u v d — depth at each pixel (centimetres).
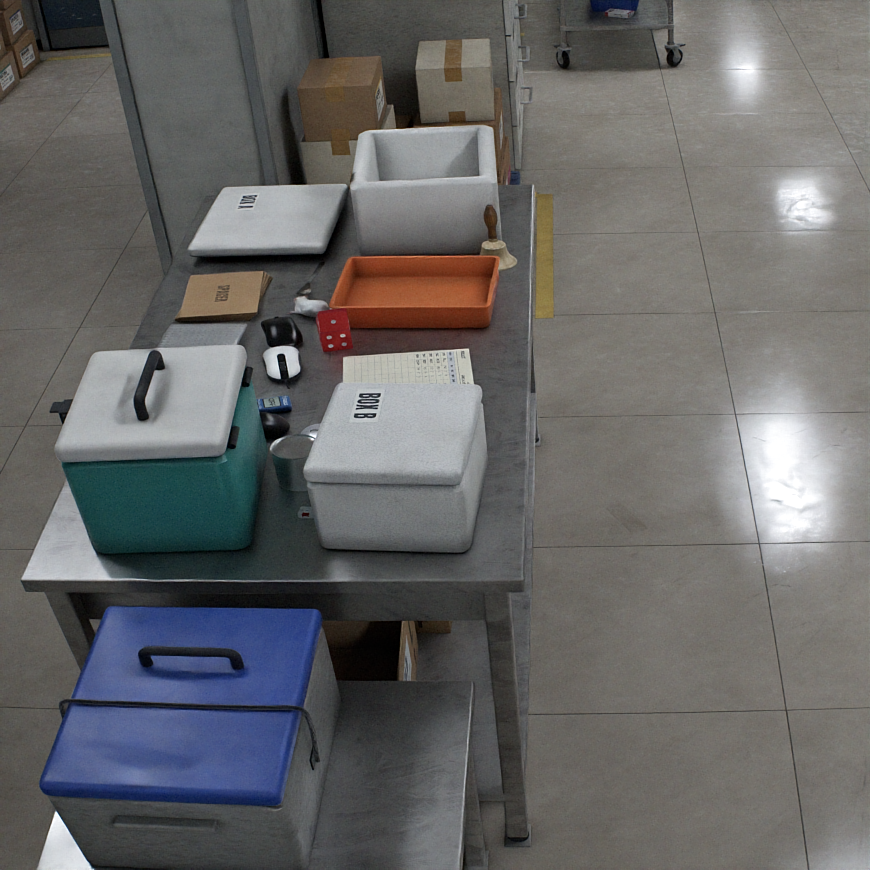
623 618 315.5
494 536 215.7
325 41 480.7
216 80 375.8
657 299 437.1
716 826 262.6
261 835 182.5
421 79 431.3
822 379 393.7
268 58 388.0
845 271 446.8
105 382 215.5
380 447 207.1
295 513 223.3
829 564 326.6
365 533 211.5
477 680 276.0
